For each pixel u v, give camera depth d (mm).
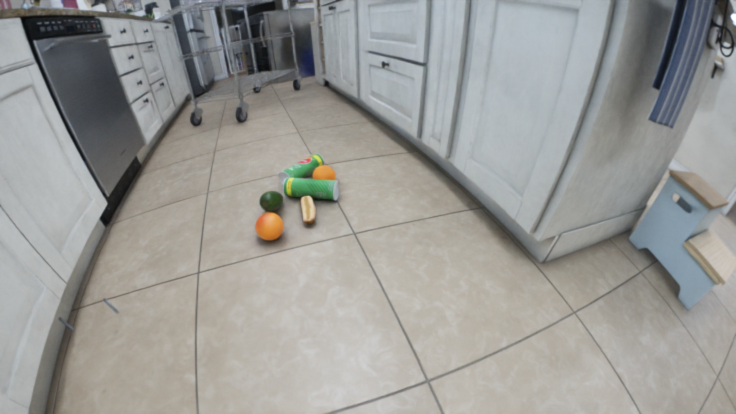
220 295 676
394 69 940
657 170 529
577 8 245
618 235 746
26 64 375
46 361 514
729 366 339
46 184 529
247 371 542
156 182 1155
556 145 438
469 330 570
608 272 639
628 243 717
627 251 691
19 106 387
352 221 832
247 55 2577
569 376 467
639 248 687
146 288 709
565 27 292
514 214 629
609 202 571
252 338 593
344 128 1364
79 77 639
